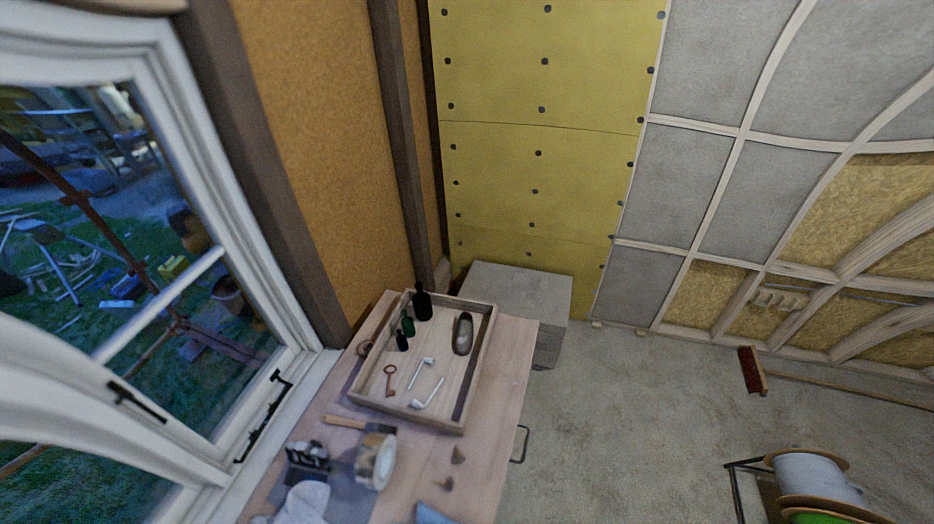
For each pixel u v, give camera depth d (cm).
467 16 113.6
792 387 152.7
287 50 69.6
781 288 148.6
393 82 108.6
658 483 129.3
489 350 101.2
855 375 153.4
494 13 110.0
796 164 105.3
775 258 132.2
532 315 160.5
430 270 176.5
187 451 61.6
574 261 176.3
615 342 192.6
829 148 97.0
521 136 140.8
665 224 146.2
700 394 159.7
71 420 42.3
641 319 190.2
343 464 76.4
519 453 148.4
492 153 151.0
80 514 125.8
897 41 79.6
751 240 133.2
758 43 87.4
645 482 130.7
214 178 62.5
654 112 116.6
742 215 127.9
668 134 119.9
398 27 100.5
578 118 127.2
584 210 154.4
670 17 92.5
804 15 79.7
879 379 150.8
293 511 64.7
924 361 146.2
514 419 83.7
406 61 124.2
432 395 89.1
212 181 62.4
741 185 120.1
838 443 128.5
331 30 81.4
